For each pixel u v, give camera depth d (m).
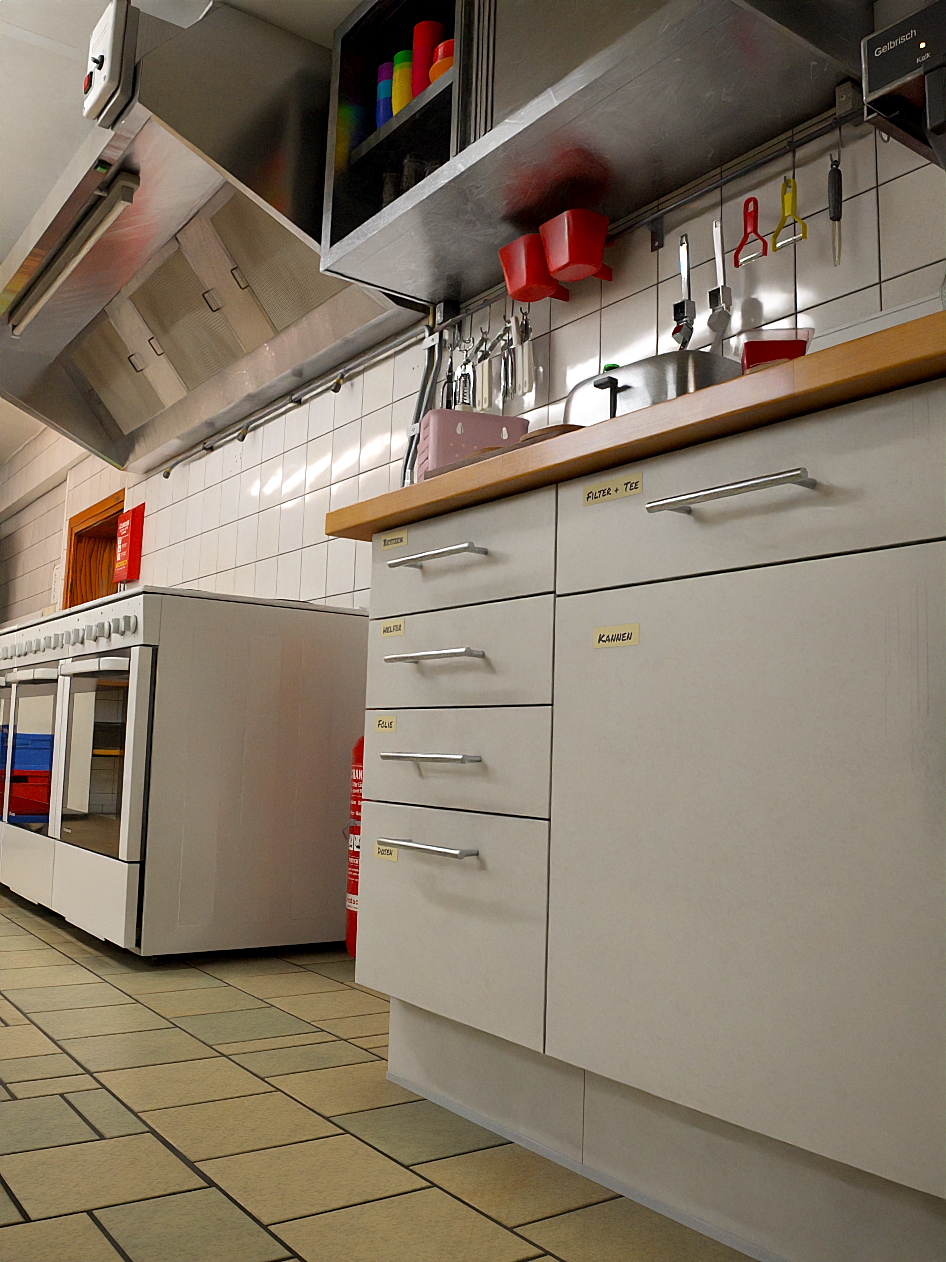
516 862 1.348
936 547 0.923
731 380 1.076
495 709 1.412
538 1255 1.079
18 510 6.660
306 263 2.897
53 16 2.518
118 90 2.346
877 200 1.683
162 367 3.759
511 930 1.344
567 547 1.324
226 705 2.539
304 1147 1.355
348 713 2.725
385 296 2.668
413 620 1.593
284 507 3.338
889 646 0.952
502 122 1.912
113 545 5.456
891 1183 0.966
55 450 5.725
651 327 2.079
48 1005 2.023
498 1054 1.444
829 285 1.744
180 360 3.653
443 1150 1.361
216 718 2.521
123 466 4.377
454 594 1.513
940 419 0.930
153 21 2.406
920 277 1.608
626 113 1.808
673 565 1.176
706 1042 1.077
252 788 2.560
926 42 1.091
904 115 1.149
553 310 2.333
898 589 0.950
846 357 0.965
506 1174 1.288
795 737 1.025
